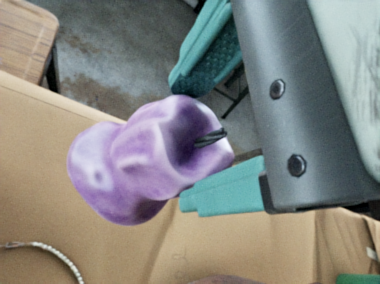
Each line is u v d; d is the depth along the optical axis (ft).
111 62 4.941
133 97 4.893
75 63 4.449
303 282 1.390
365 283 1.411
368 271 1.843
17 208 0.780
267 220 1.430
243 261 1.207
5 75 0.959
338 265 1.653
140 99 4.976
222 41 0.359
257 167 0.228
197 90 0.485
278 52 0.166
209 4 0.326
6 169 0.806
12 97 0.908
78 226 0.857
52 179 0.871
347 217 2.002
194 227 1.126
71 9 4.916
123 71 5.025
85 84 4.387
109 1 5.659
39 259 0.759
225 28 0.334
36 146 0.886
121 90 4.794
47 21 2.069
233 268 1.156
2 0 1.920
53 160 0.899
